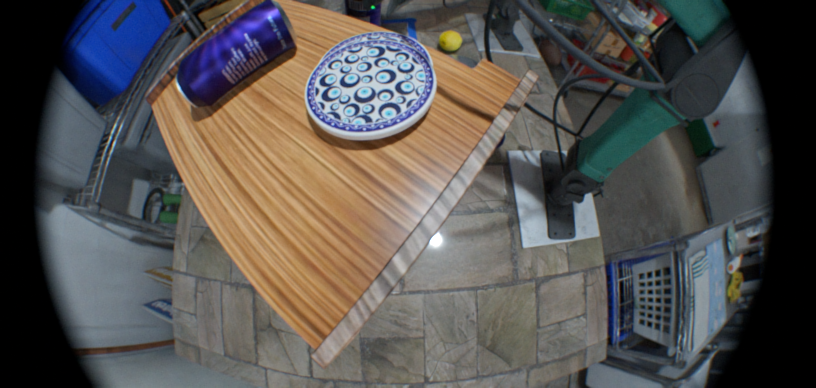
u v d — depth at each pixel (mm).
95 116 306
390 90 162
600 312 381
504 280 422
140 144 510
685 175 1355
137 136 475
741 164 696
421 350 383
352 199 154
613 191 1333
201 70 146
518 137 523
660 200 1290
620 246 1204
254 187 159
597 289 399
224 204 155
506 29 604
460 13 694
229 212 153
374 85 164
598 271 413
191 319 387
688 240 407
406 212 151
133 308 589
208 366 350
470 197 478
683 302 611
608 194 1328
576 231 437
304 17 230
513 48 604
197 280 421
